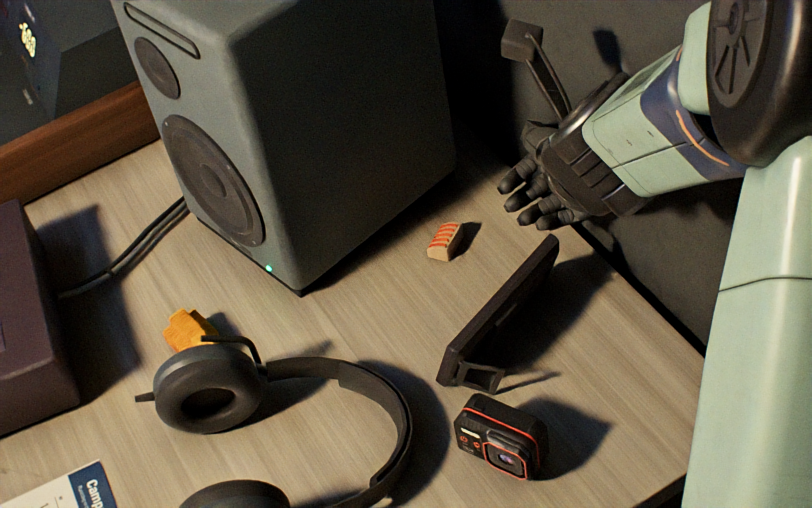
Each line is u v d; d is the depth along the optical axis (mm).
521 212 981
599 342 961
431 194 1107
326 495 898
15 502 929
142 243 1100
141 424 969
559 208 995
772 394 374
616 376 935
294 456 927
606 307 985
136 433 963
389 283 1038
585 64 915
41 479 943
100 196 1174
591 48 894
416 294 1025
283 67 877
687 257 915
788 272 369
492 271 1031
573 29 905
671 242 928
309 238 997
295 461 923
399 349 986
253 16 840
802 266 366
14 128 1167
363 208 1030
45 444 968
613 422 906
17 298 990
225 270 1077
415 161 1051
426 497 884
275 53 864
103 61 1144
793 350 370
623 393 923
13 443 973
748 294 392
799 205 365
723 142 406
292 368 950
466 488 885
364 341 997
